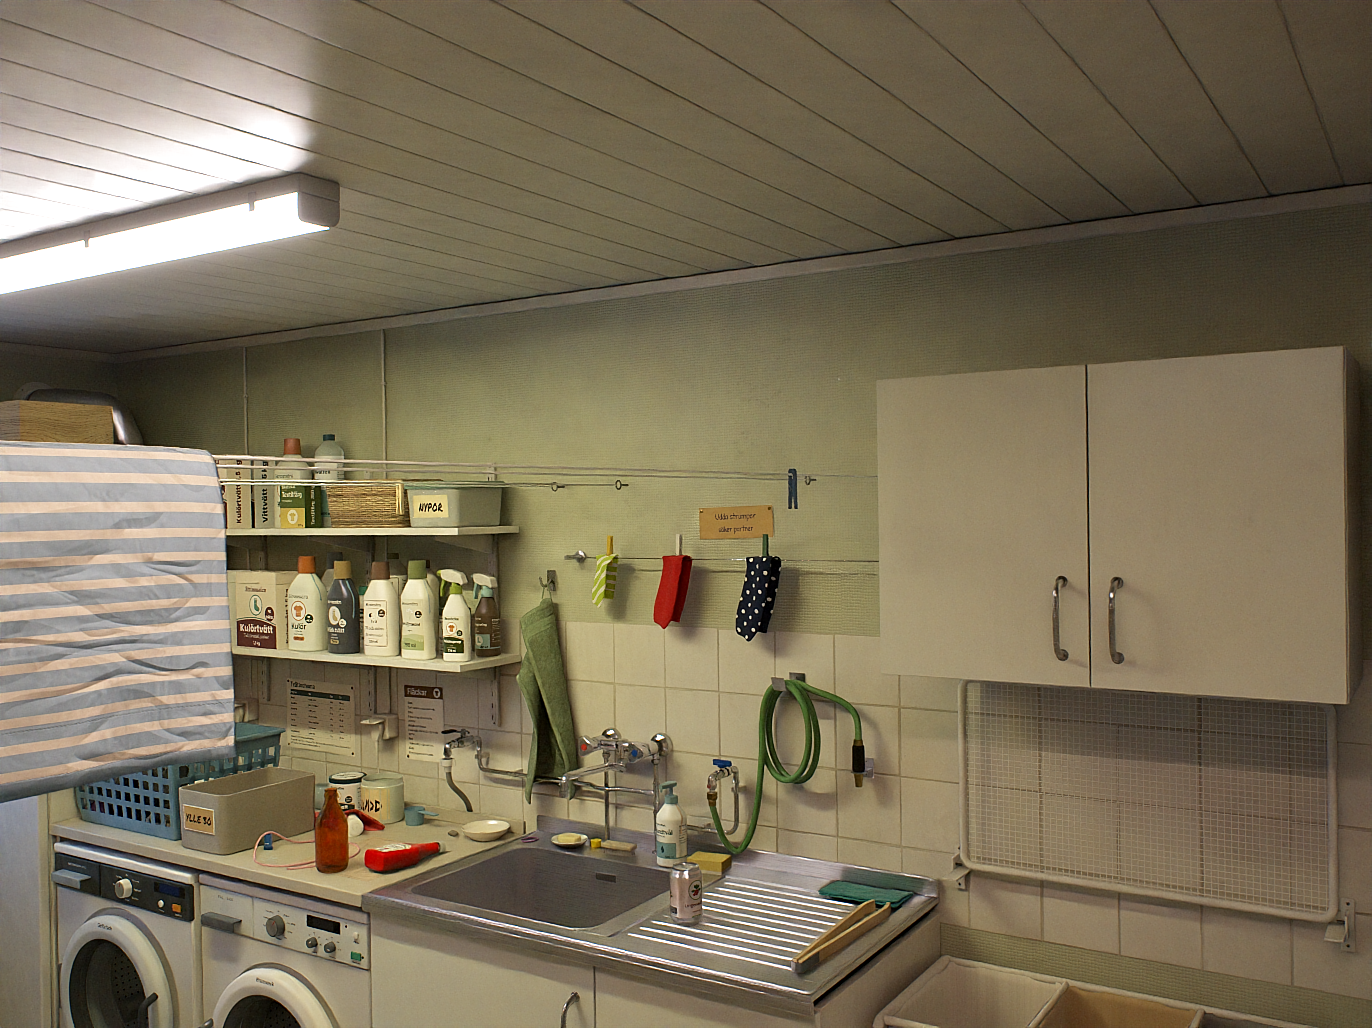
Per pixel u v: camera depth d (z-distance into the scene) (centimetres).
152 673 110.2
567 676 314.4
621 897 288.4
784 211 230.1
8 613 99.2
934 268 259.5
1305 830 219.9
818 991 211.0
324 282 294.2
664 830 284.1
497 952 249.6
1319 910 219.0
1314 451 189.9
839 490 272.2
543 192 213.4
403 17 136.8
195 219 213.0
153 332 370.9
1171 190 219.0
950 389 221.5
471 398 331.0
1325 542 189.2
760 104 168.5
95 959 327.0
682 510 294.8
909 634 226.5
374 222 233.9
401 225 236.6
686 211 228.9
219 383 388.7
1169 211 232.7
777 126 178.4
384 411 347.8
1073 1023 238.9
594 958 233.4
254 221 204.5
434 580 330.0
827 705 274.5
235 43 143.6
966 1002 251.2
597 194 215.5
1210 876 228.7
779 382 280.0
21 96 160.7
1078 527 209.6
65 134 176.9
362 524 322.9
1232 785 229.3
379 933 268.0
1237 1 136.0
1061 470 211.0
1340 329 218.6
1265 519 193.8
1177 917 234.9
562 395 314.1
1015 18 139.9
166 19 136.4
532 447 319.7
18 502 100.0
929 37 145.4
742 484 285.7
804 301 276.2
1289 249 222.9
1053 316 246.1
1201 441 198.7
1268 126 182.0
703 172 202.3
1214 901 227.5
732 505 287.2
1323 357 189.0
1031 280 248.4
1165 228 234.4
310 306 328.4
